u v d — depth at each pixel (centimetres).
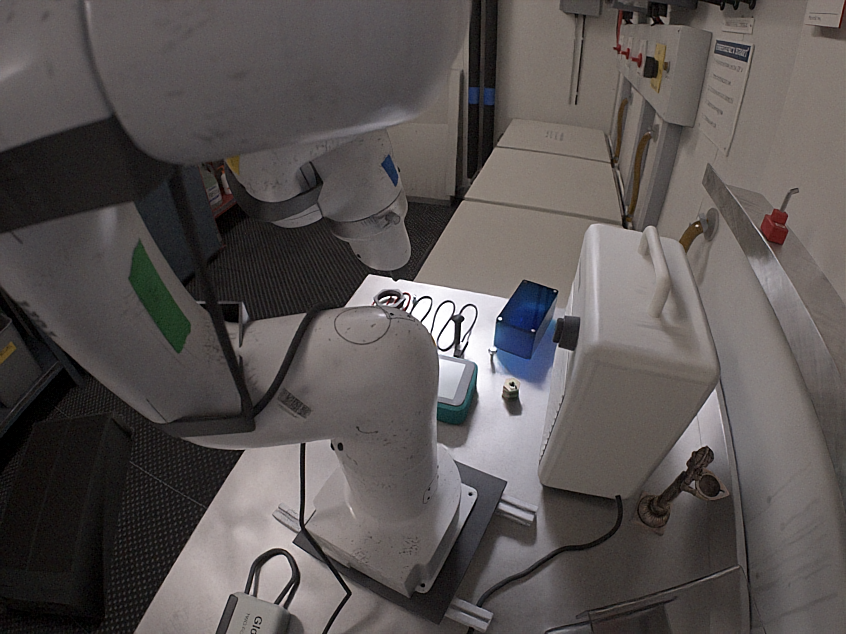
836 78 24.6
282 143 9.7
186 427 18.5
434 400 24.7
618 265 37.6
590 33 187.9
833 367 17.5
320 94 7.9
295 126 8.8
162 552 102.7
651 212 100.1
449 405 51.3
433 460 30.1
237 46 6.3
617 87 202.9
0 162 6.0
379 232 34.9
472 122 235.7
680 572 35.8
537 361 61.5
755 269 29.7
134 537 105.0
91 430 116.7
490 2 184.1
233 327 22.4
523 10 190.8
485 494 42.9
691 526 39.7
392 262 38.5
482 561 39.4
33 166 6.5
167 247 191.4
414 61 7.8
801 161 32.9
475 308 70.8
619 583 36.0
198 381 18.8
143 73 6.1
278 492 45.6
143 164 8.0
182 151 8.4
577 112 221.4
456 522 37.2
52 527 86.6
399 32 7.0
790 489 29.1
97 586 85.2
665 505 38.9
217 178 289.5
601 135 209.2
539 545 40.4
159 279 16.1
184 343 17.9
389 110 9.1
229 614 31.1
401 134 263.9
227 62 6.5
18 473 98.4
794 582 23.4
